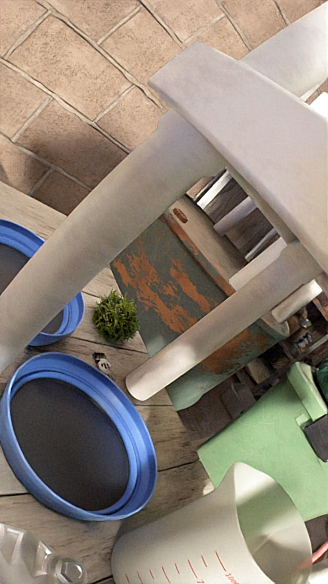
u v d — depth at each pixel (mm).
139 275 714
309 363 3309
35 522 229
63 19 752
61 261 219
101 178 1300
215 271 667
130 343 561
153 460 360
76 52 866
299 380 827
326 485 725
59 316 454
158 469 402
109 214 207
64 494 271
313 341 4590
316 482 743
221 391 2802
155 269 701
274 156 133
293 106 134
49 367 361
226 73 160
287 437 823
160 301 706
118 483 333
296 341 3432
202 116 160
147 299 712
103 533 271
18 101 909
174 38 948
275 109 138
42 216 594
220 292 683
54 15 729
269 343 808
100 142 1172
